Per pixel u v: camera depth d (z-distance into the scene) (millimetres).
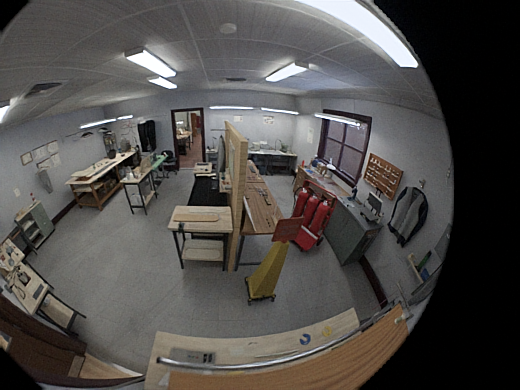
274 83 2672
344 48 481
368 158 1511
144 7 396
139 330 1203
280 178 4558
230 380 190
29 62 328
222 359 532
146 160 3263
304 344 486
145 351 969
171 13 510
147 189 3472
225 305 1535
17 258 891
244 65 1694
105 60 990
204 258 1897
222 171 2544
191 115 10698
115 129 4992
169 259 2228
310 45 695
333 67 934
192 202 2265
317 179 2652
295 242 2296
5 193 1351
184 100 4374
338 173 2377
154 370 445
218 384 181
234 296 1635
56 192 2952
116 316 1314
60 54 506
